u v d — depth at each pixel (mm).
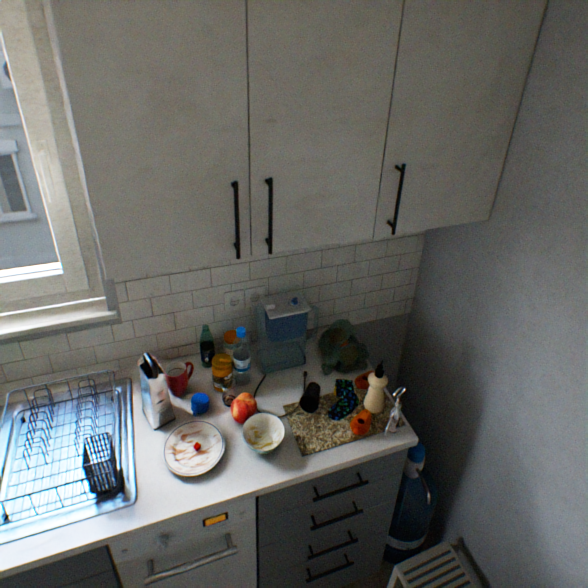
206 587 1548
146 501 1291
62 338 1563
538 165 1317
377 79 1155
